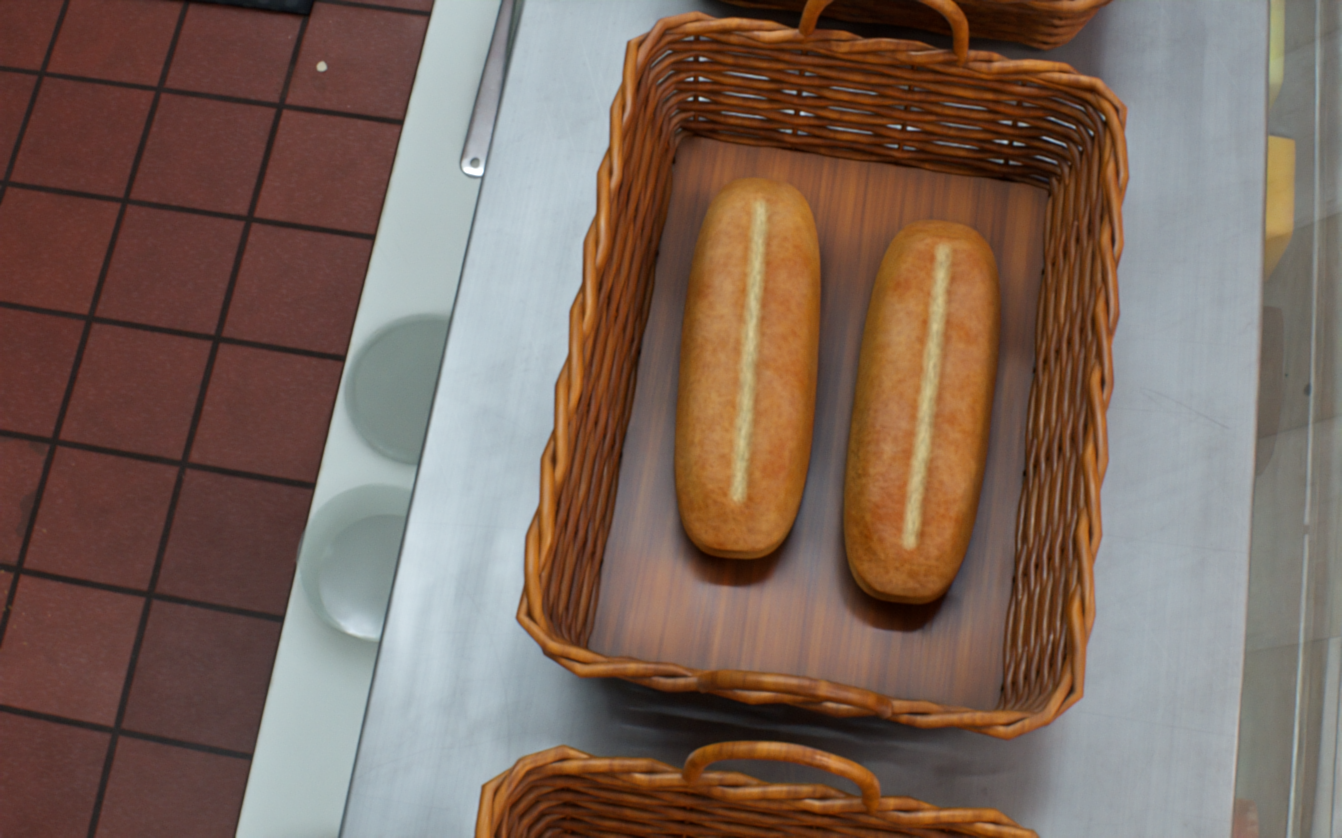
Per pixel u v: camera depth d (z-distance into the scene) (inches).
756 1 45.83
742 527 39.10
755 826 36.16
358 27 103.49
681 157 44.21
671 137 44.00
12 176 99.82
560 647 36.25
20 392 94.72
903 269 41.04
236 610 90.11
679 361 42.12
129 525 91.85
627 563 40.23
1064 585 37.55
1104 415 38.12
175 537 91.61
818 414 41.60
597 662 36.27
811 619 39.71
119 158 100.23
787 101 43.20
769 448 39.26
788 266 40.95
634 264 41.75
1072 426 39.24
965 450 39.26
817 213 43.61
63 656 89.10
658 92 42.88
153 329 96.16
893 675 39.20
